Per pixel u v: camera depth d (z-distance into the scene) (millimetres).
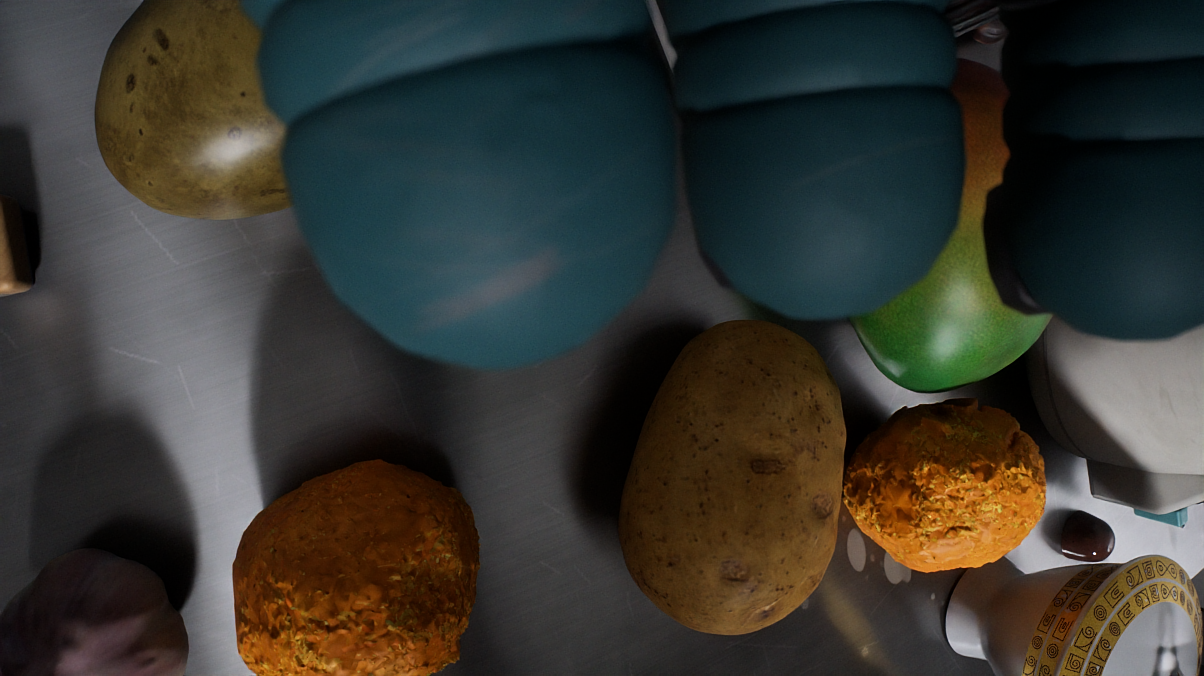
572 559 234
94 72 183
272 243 202
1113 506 332
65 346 183
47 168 180
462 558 172
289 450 205
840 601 272
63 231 182
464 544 176
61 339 182
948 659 294
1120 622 212
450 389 221
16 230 169
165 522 193
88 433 185
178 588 194
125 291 188
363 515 157
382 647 144
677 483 187
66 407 183
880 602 279
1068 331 264
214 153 140
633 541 195
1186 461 238
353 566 148
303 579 144
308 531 152
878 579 278
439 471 220
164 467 193
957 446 214
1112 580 217
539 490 230
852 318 229
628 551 199
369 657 143
